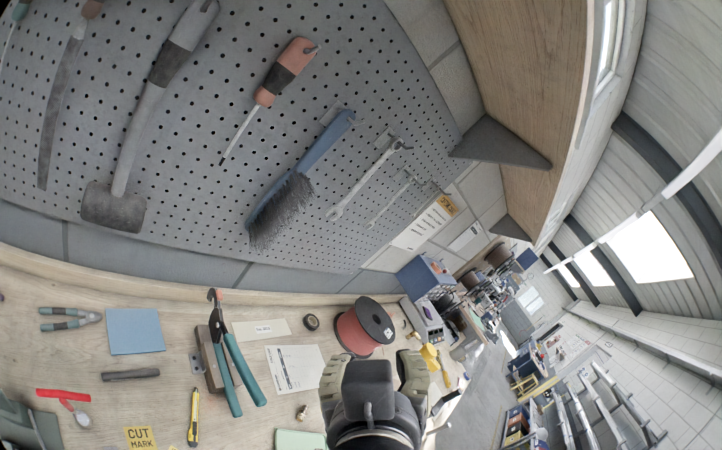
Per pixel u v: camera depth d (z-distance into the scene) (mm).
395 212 703
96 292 325
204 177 340
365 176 468
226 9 187
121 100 185
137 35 145
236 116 301
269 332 671
